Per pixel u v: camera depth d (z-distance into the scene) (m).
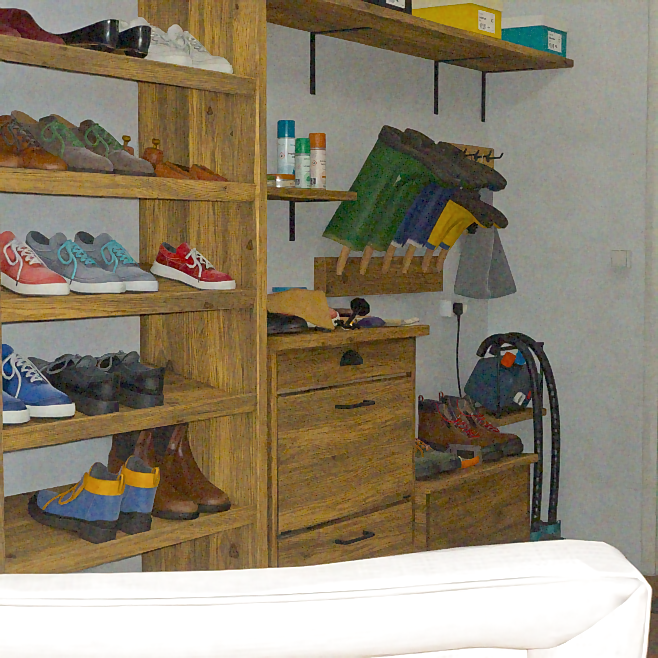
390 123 4.691
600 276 5.090
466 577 0.980
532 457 4.743
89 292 3.060
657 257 4.963
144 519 3.178
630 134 5.004
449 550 1.019
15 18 2.947
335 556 3.793
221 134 3.493
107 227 3.552
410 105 4.798
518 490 4.711
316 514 3.709
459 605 0.970
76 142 3.090
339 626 0.950
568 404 5.180
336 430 3.777
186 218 3.563
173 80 3.182
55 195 3.394
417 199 4.487
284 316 3.693
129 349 3.637
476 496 4.455
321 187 4.197
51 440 2.895
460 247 5.133
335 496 3.784
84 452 3.508
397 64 4.717
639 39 4.970
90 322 3.511
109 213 3.556
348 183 4.487
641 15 4.962
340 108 4.433
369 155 4.258
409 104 4.792
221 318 3.521
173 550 3.639
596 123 5.069
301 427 3.637
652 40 4.931
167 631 0.933
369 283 4.526
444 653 1.019
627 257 4.992
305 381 3.645
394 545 4.055
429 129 4.913
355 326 3.840
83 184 2.944
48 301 2.865
